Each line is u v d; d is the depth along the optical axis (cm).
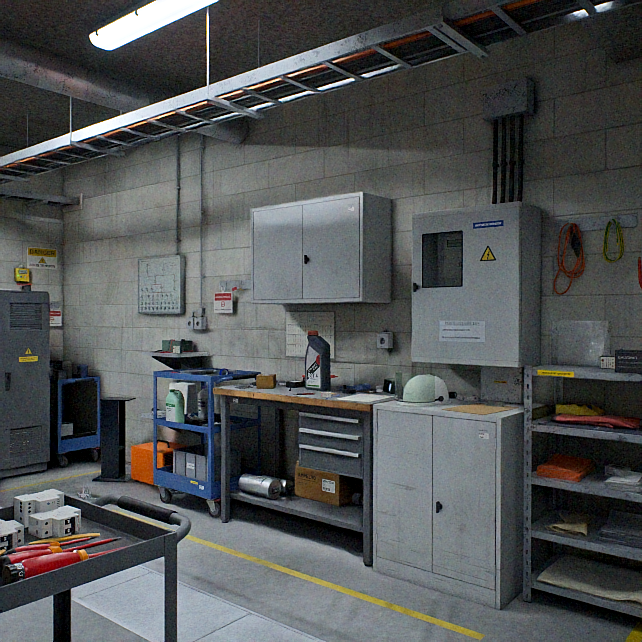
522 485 300.0
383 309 389.5
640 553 260.7
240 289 462.9
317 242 382.9
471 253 321.3
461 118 356.0
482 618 274.3
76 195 609.2
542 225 327.6
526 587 290.2
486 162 346.8
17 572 99.1
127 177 558.3
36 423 521.0
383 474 320.1
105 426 503.4
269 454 451.0
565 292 317.3
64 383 543.9
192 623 268.7
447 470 297.5
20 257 595.2
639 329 298.9
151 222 536.7
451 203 360.2
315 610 281.5
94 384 593.0
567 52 319.2
